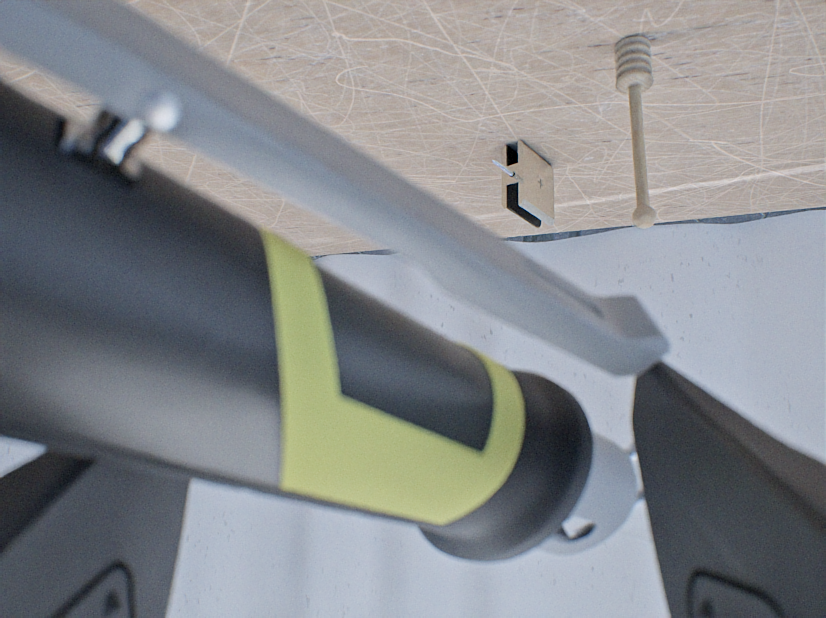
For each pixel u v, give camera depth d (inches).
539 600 23.72
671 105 17.47
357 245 28.03
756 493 2.66
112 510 2.95
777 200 22.78
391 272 28.77
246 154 2.07
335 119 18.57
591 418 24.56
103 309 2.03
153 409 2.32
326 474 2.96
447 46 15.41
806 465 2.68
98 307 2.02
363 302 2.94
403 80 16.73
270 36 15.24
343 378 2.73
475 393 3.38
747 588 2.74
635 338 3.51
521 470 3.65
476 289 2.83
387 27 14.84
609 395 24.39
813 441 21.91
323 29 14.96
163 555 3.47
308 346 2.57
